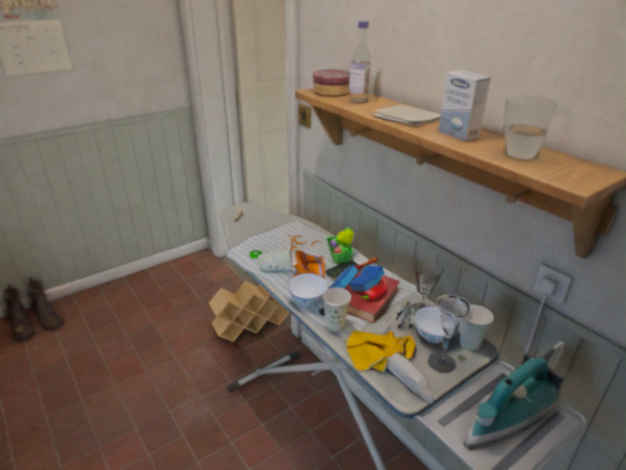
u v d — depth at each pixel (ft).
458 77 3.733
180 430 6.900
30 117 7.906
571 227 3.786
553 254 3.986
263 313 8.672
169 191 9.960
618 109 3.259
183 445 6.681
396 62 4.745
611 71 3.224
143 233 10.024
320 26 5.521
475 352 4.245
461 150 3.679
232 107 9.356
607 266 3.649
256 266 5.381
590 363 3.998
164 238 10.378
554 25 3.430
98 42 8.021
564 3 3.333
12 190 8.200
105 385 7.597
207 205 10.242
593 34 3.245
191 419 7.049
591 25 3.238
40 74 7.729
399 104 4.783
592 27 3.237
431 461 6.291
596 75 3.306
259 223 6.244
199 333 8.629
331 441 6.738
